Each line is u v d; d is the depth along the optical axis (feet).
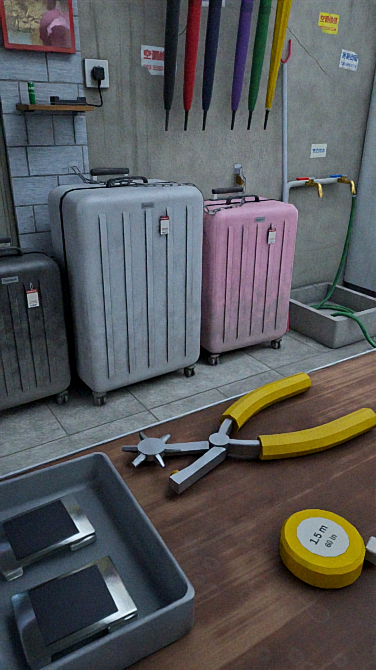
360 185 8.614
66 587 0.988
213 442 1.409
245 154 7.210
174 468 1.394
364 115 8.191
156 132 6.367
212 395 6.320
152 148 6.413
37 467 1.395
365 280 8.941
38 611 0.942
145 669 0.899
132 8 5.704
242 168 7.097
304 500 1.286
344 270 9.294
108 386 5.935
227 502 1.276
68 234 5.351
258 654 0.925
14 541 1.090
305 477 1.367
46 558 1.098
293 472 1.385
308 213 8.290
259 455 1.432
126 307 5.695
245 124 7.035
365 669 0.905
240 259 6.516
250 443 1.412
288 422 1.606
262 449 1.397
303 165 7.868
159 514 1.236
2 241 5.523
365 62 7.811
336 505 1.272
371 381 1.856
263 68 6.878
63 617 0.931
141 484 1.333
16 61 5.271
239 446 1.412
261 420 1.614
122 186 5.646
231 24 6.408
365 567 1.102
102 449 1.468
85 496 1.272
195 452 1.435
